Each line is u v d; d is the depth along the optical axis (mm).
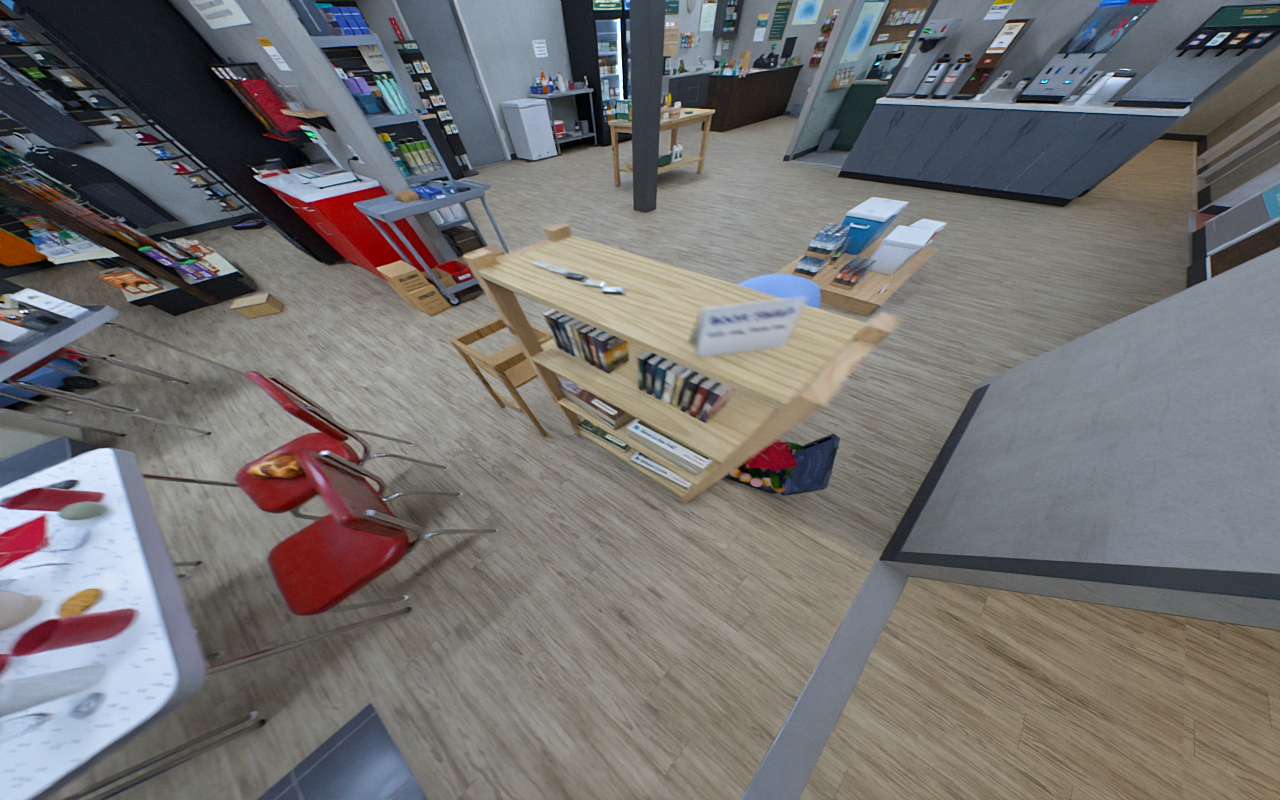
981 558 939
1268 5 2309
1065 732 973
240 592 1306
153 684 584
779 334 451
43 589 696
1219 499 635
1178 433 796
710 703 1043
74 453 1679
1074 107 2992
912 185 4108
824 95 4462
